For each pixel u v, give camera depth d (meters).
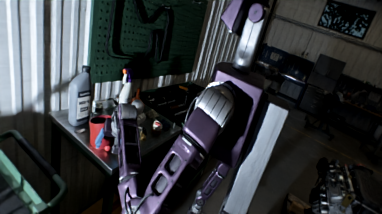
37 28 0.889
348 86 7.534
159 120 1.342
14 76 0.888
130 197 0.544
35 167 1.120
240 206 0.798
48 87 1.037
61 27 0.990
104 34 1.168
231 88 0.628
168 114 1.431
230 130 0.662
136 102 1.190
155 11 1.470
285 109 0.658
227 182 2.632
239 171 0.767
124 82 1.182
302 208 2.240
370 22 6.957
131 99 1.390
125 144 0.623
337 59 7.599
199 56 2.483
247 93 0.615
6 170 0.709
